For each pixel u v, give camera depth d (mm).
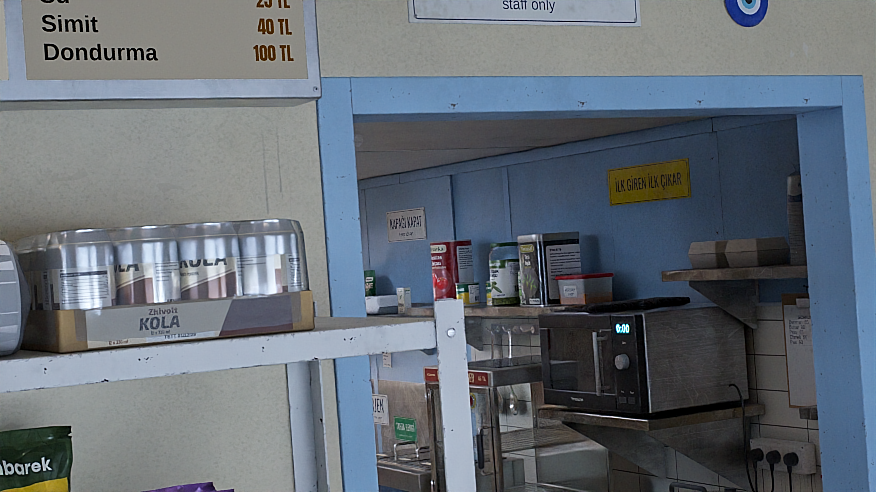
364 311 2018
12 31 1721
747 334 4307
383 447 6431
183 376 1898
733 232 4342
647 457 4653
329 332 1539
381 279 6357
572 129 4502
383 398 6400
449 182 5768
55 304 1452
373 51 2046
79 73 1756
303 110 1992
